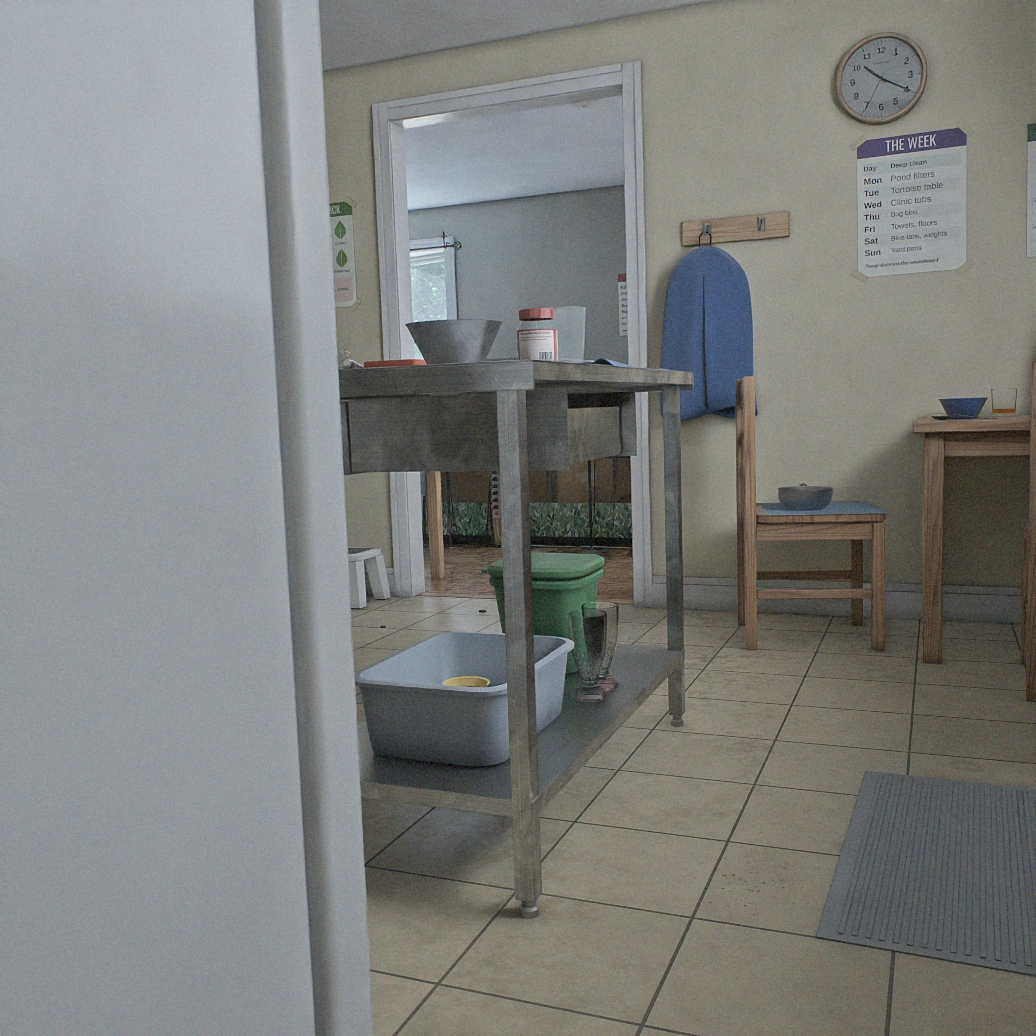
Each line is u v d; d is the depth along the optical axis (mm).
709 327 3827
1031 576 2693
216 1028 486
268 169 533
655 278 4007
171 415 454
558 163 6281
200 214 471
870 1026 1352
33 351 384
